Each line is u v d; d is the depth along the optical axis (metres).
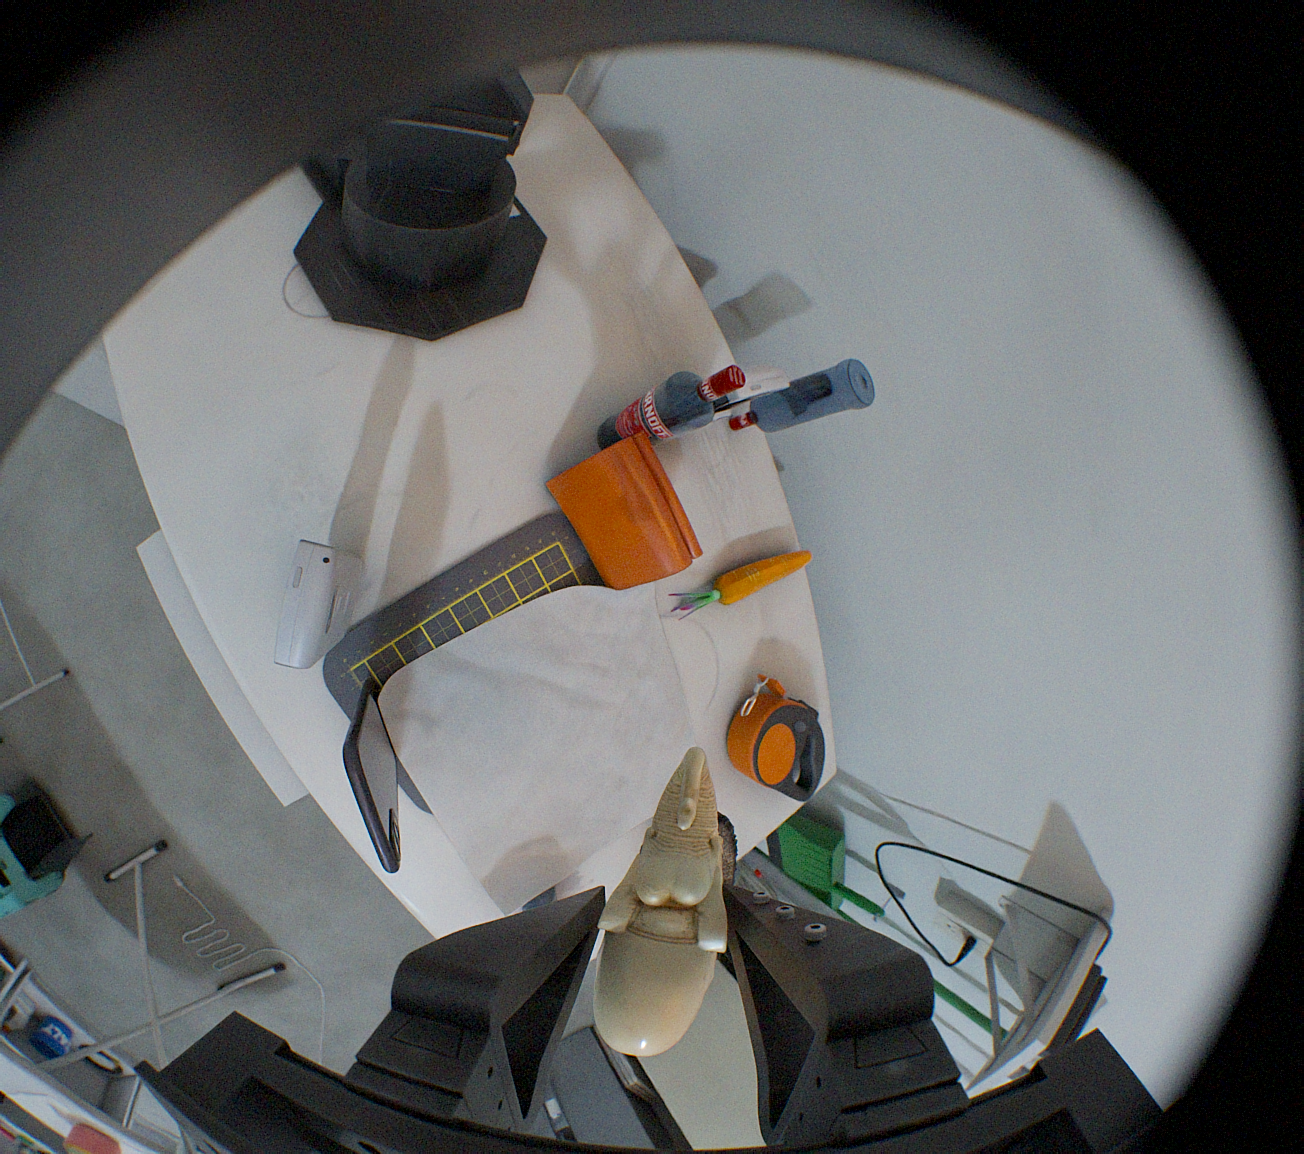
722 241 0.331
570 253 0.289
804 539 0.512
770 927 0.074
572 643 0.360
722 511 0.388
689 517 0.377
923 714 0.435
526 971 0.068
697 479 0.373
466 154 0.147
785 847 0.829
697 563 0.389
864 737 0.561
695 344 0.344
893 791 0.534
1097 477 0.141
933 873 0.486
